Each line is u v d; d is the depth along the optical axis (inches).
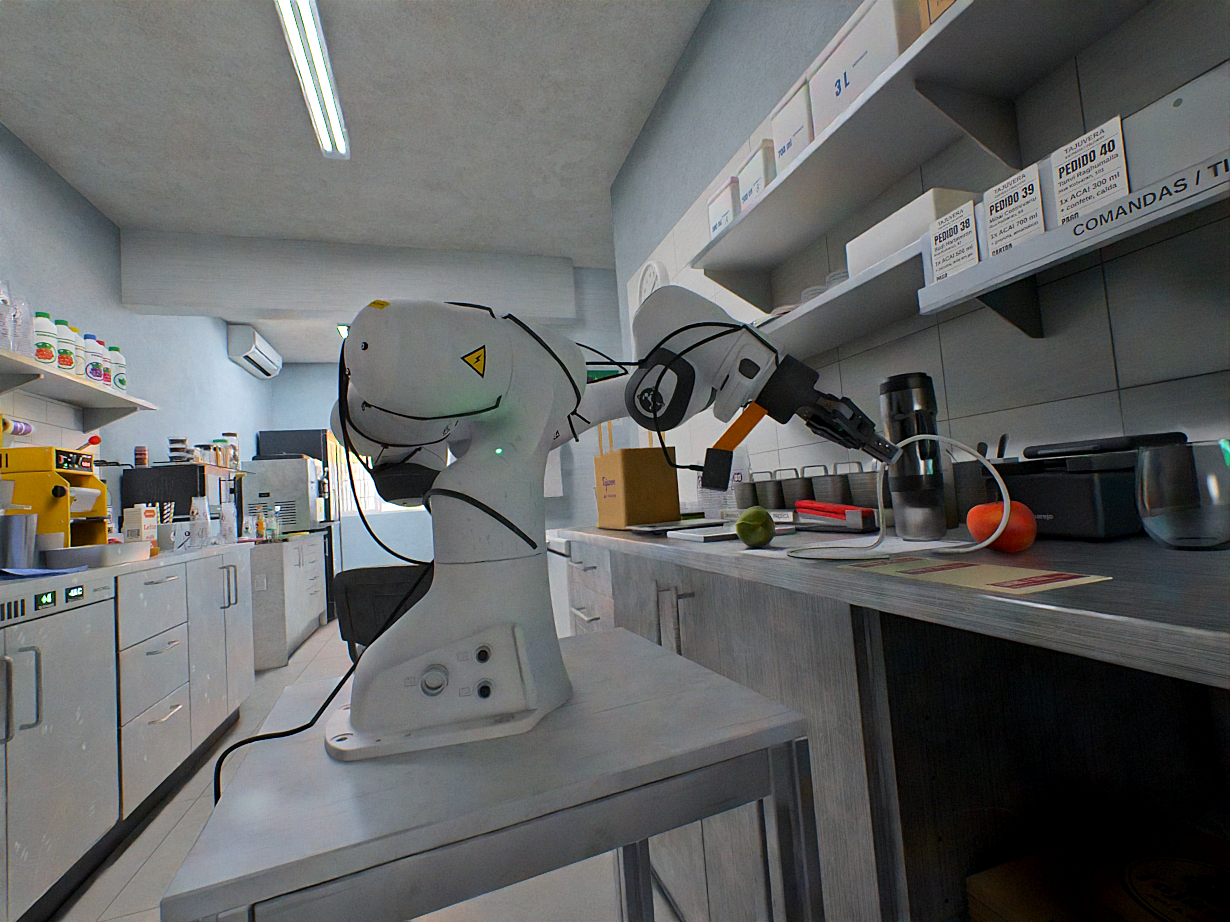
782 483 52.10
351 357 18.57
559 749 16.79
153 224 121.79
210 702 92.95
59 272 101.09
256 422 210.04
